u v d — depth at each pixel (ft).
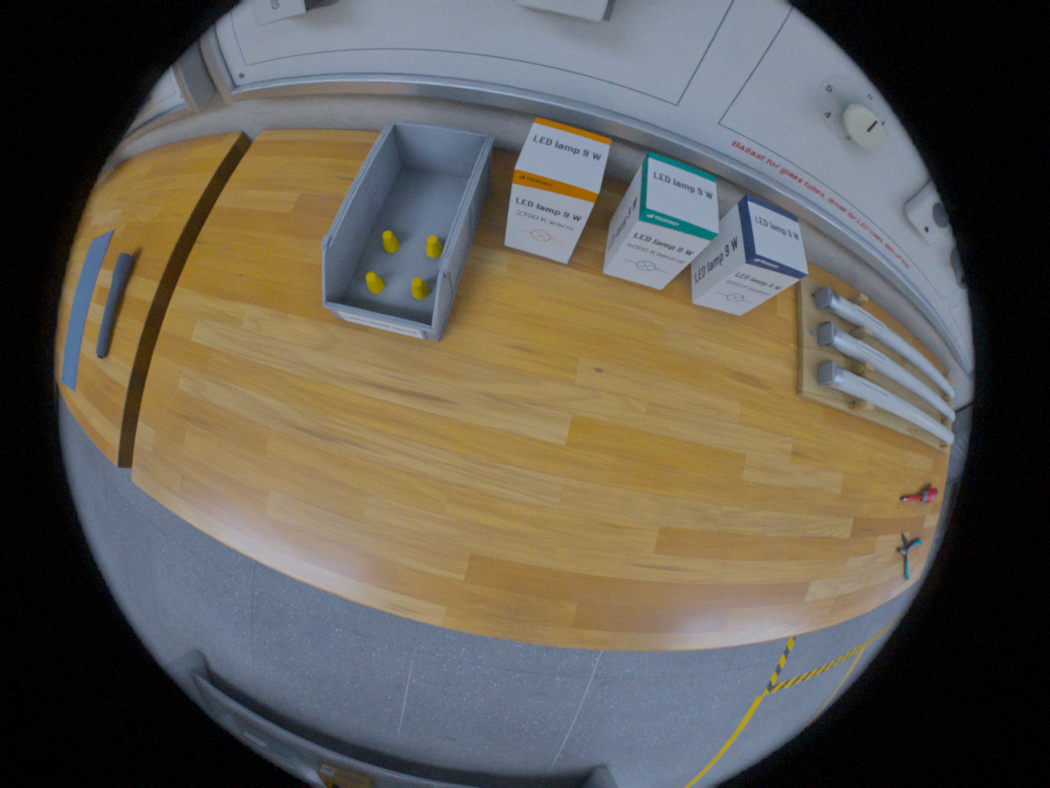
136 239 1.165
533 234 1.162
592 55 0.786
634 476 1.156
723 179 1.194
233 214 1.224
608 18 0.625
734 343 1.279
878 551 1.162
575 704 3.470
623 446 1.172
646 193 0.914
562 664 3.590
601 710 3.461
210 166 1.266
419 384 1.159
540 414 1.171
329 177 1.283
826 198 0.940
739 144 0.916
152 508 3.414
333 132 1.332
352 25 0.735
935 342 1.362
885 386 1.291
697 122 0.902
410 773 2.978
